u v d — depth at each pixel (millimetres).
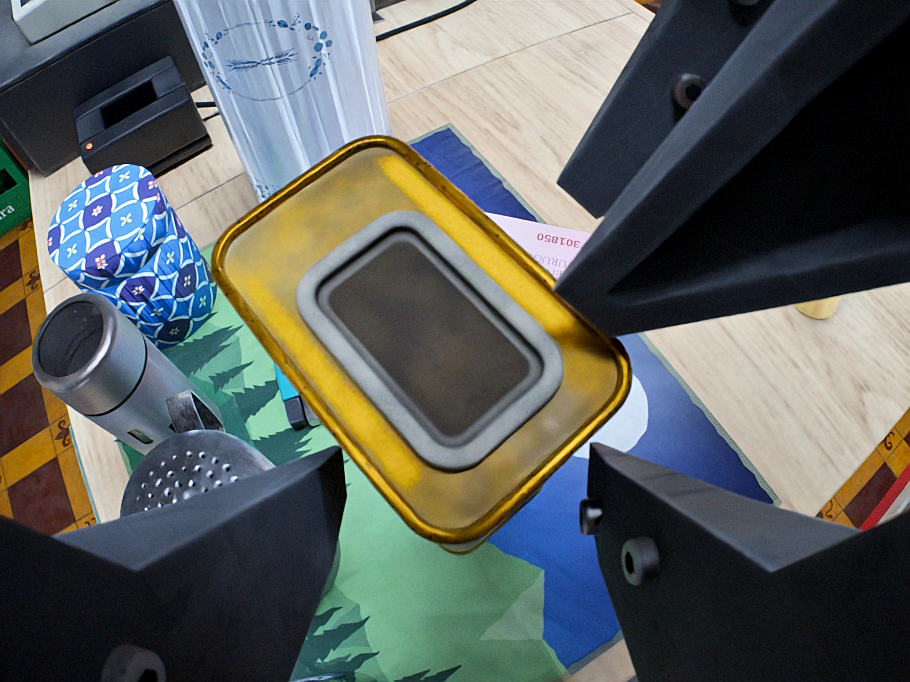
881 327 345
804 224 56
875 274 51
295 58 263
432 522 70
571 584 284
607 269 65
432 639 273
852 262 51
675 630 59
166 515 60
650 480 73
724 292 61
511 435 74
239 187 421
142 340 245
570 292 70
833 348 340
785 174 53
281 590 72
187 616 51
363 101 314
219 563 58
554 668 263
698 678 53
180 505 64
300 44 258
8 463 1293
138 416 247
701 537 55
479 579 287
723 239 61
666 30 84
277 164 324
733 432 318
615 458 86
